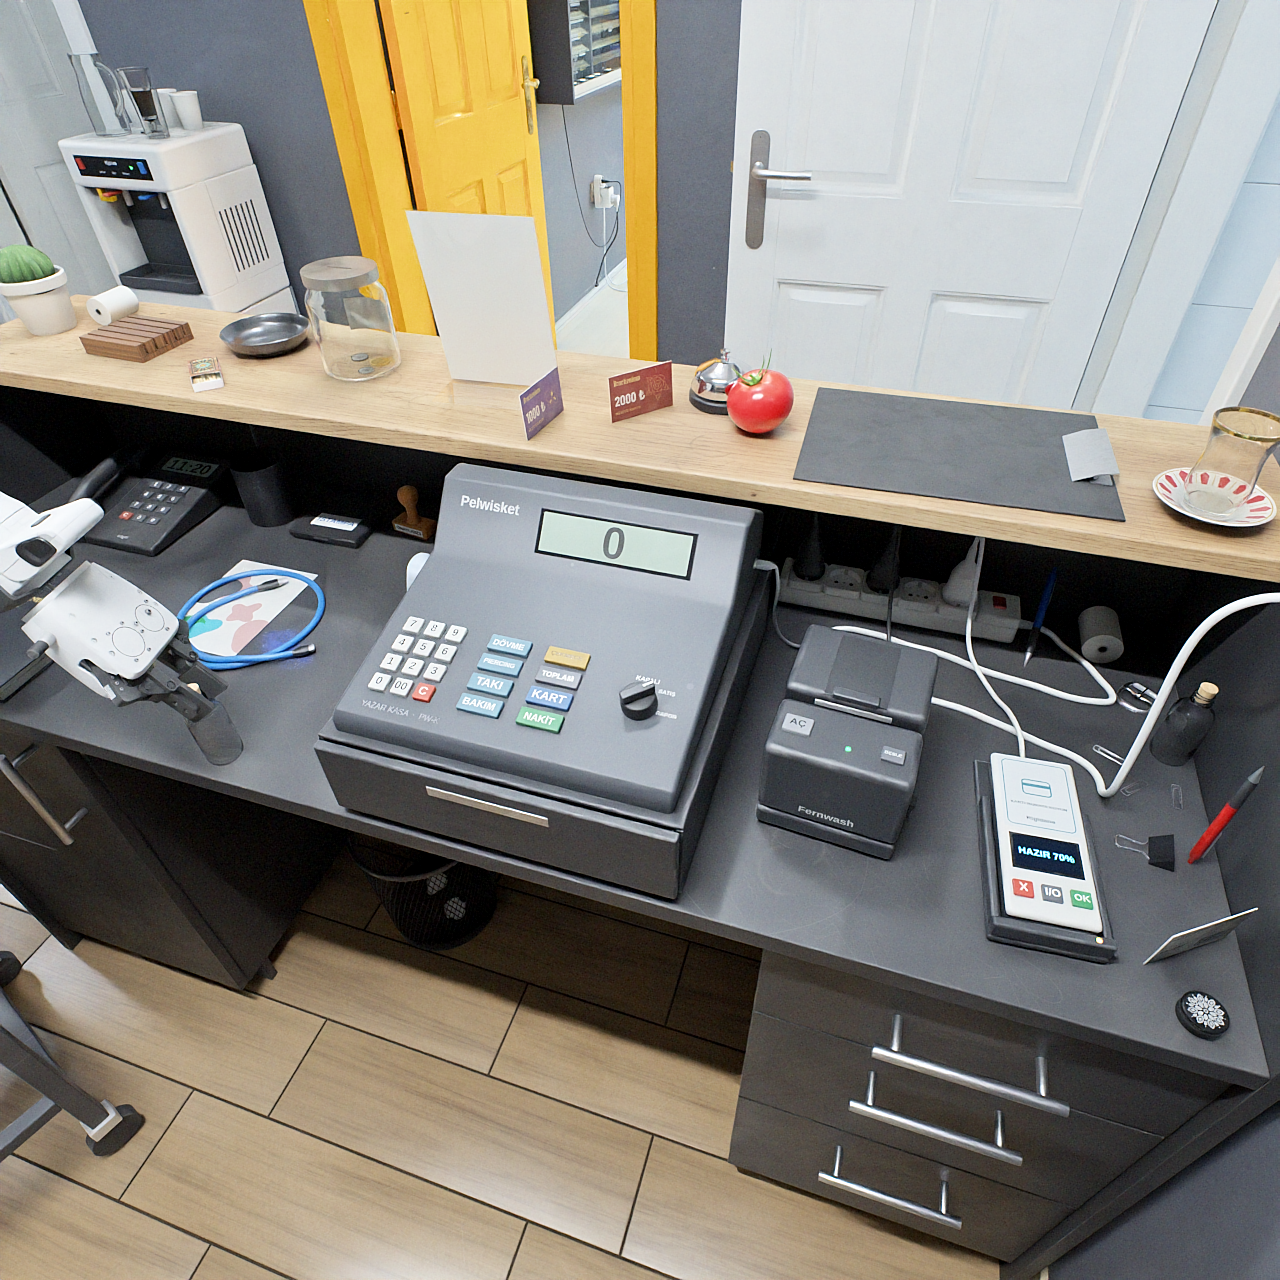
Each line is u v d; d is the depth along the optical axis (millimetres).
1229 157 1571
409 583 1001
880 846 755
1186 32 1458
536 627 792
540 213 3160
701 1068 1346
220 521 1231
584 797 698
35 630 720
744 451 885
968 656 984
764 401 866
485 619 804
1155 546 750
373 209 2347
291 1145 1268
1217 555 737
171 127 2200
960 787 835
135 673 754
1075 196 1670
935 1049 783
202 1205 1210
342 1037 1392
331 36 2070
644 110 1956
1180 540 748
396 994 1447
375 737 748
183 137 2092
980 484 821
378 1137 1276
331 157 2286
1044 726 897
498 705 734
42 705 941
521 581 831
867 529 1058
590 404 977
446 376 1044
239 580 1117
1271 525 765
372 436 955
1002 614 981
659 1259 1154
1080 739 882
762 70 1667
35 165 3001
